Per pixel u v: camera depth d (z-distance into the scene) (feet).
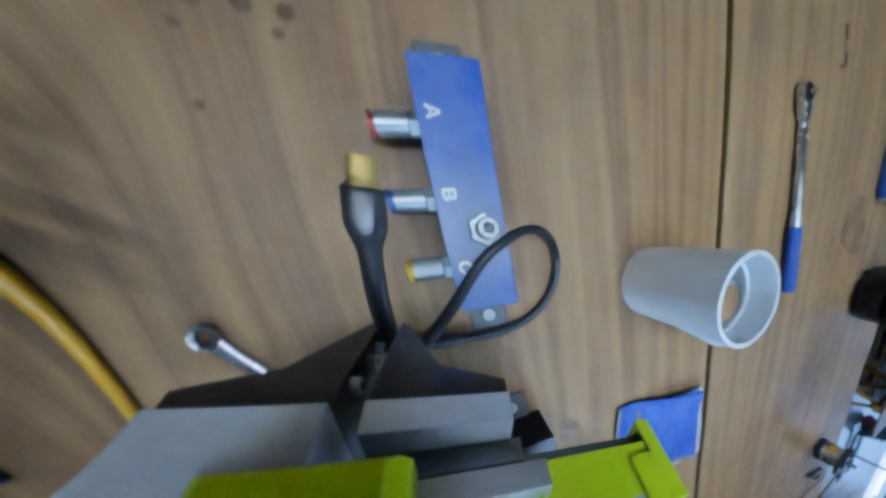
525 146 0.727
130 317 0.435
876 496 30.066
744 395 1.715
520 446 0.280
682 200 1.036
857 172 1.613
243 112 0.446
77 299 0.391
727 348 1.469
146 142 0.387
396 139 0.589
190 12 0.368
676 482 0.304
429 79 0.474
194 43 0.381
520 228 0.636
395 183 0.615
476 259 0.593
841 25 1.170
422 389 0.265
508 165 0.722
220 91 0.419
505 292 0.671
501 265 0.647
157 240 0.431
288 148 0.500
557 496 0.257
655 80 0.840
